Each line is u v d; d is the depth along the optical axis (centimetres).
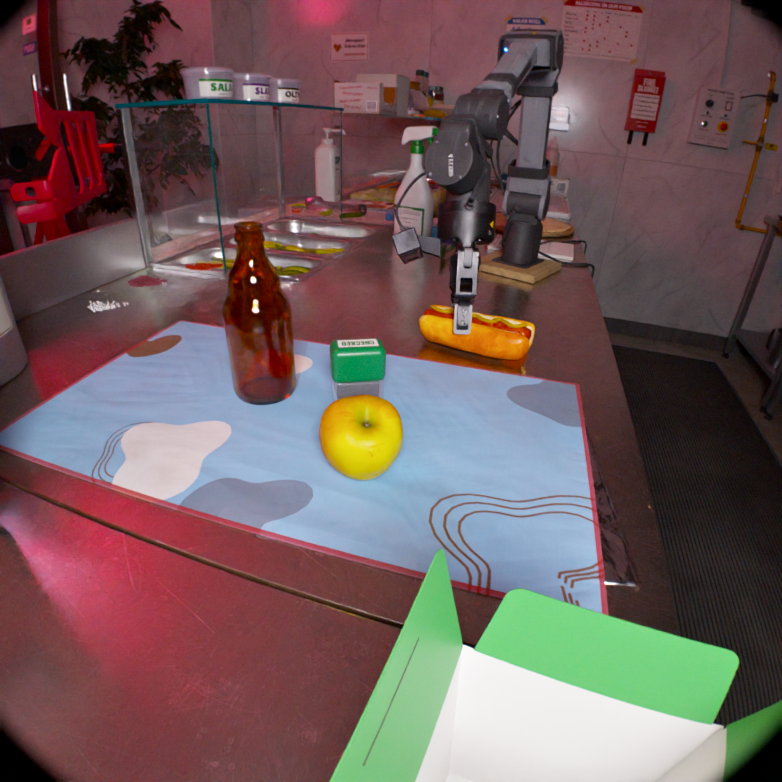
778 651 108.1
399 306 74.8
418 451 41.9
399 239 54.3
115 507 34.4
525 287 86.2
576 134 251.6
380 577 30.4
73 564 29.5
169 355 56.5
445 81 258.3
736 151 228.9
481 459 41.3
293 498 36.2
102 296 74.6
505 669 16.0
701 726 13.6
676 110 229.5
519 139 81.9
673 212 254.7
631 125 236.6
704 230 253.6
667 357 269.1
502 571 30.9
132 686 22.9
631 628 13.6
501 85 55.4
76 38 209.9
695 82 219.8
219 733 21.3
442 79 258.2
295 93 103.2
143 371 52.7
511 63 59.8
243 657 25.0
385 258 100.2
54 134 91.4
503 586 29.8
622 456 42.6
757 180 231.9
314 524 34.0
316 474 38.7
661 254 267.7
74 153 103.8
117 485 36.3
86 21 211.7
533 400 50.5
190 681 23.5
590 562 31.6
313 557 31.6
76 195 104.5
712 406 221.8
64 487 35.8
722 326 275.3
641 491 38.4
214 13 238.4
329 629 26.9
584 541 33.3
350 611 28.5
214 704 22.6
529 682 15.8
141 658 24.4
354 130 287.2
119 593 27.9
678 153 239.4
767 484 169.9
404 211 111.2
